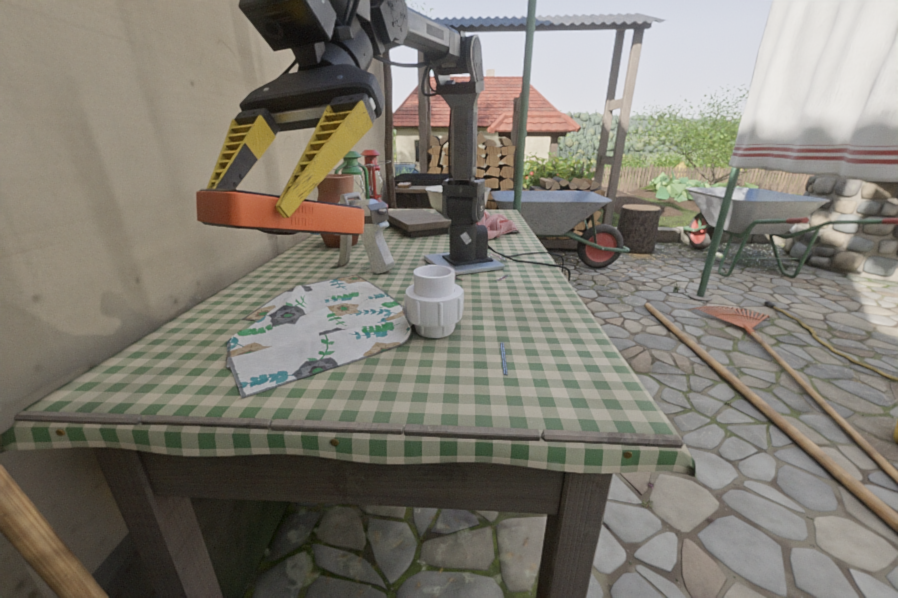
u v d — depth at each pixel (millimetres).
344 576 974
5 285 438
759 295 2728
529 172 6719
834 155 1499
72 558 374
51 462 491
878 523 1114
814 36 1592
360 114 337
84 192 524
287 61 1097
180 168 696
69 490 514
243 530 924
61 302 497
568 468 382
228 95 831
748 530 1089
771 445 1397
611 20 2916
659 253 3734
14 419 412
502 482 470
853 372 1831
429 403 426
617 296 2705
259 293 733
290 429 397
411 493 485
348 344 543
